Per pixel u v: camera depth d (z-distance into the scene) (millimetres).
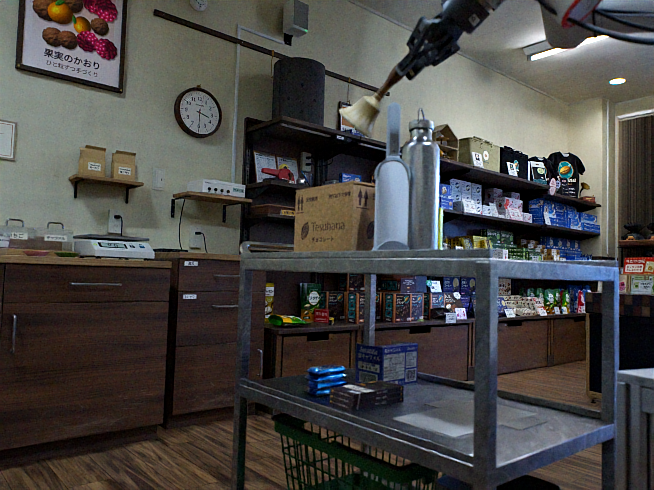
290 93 3098
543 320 4690
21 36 2451
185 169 2983
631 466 813
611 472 1088
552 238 5327
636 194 5471
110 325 2216
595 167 5685
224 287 2676
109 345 2212
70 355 2115
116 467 2037
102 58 2691
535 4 3824
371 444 984
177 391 2504
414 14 4021
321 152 3563
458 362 3884
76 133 2617
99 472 1983
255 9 3306
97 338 2182
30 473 1956
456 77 4633
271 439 2432
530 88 5440
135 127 2806
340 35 3762
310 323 3053
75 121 2615
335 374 1274
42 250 2254
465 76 4719
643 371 845
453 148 4036
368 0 3837
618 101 5816
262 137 3296
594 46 4477
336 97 3726
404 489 1501
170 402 2505
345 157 3742
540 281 5450
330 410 1077
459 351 3895
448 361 3809
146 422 2305
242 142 3225
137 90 2817
